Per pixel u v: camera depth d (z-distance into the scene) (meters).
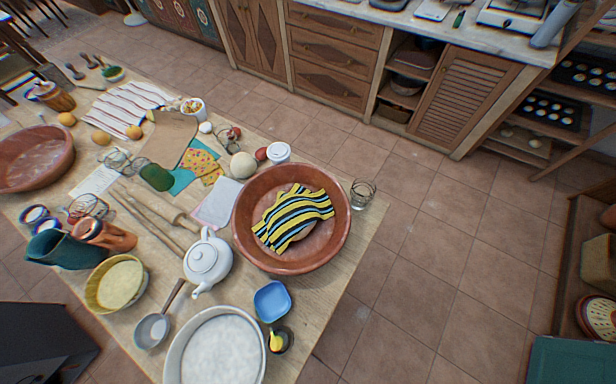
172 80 2.593
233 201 0.843
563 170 1.813
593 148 1.799
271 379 0.604
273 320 0.644
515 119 1.541
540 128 1.495
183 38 3.011
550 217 1.636
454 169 1.863
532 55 1.136
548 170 1.638
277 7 1.738
